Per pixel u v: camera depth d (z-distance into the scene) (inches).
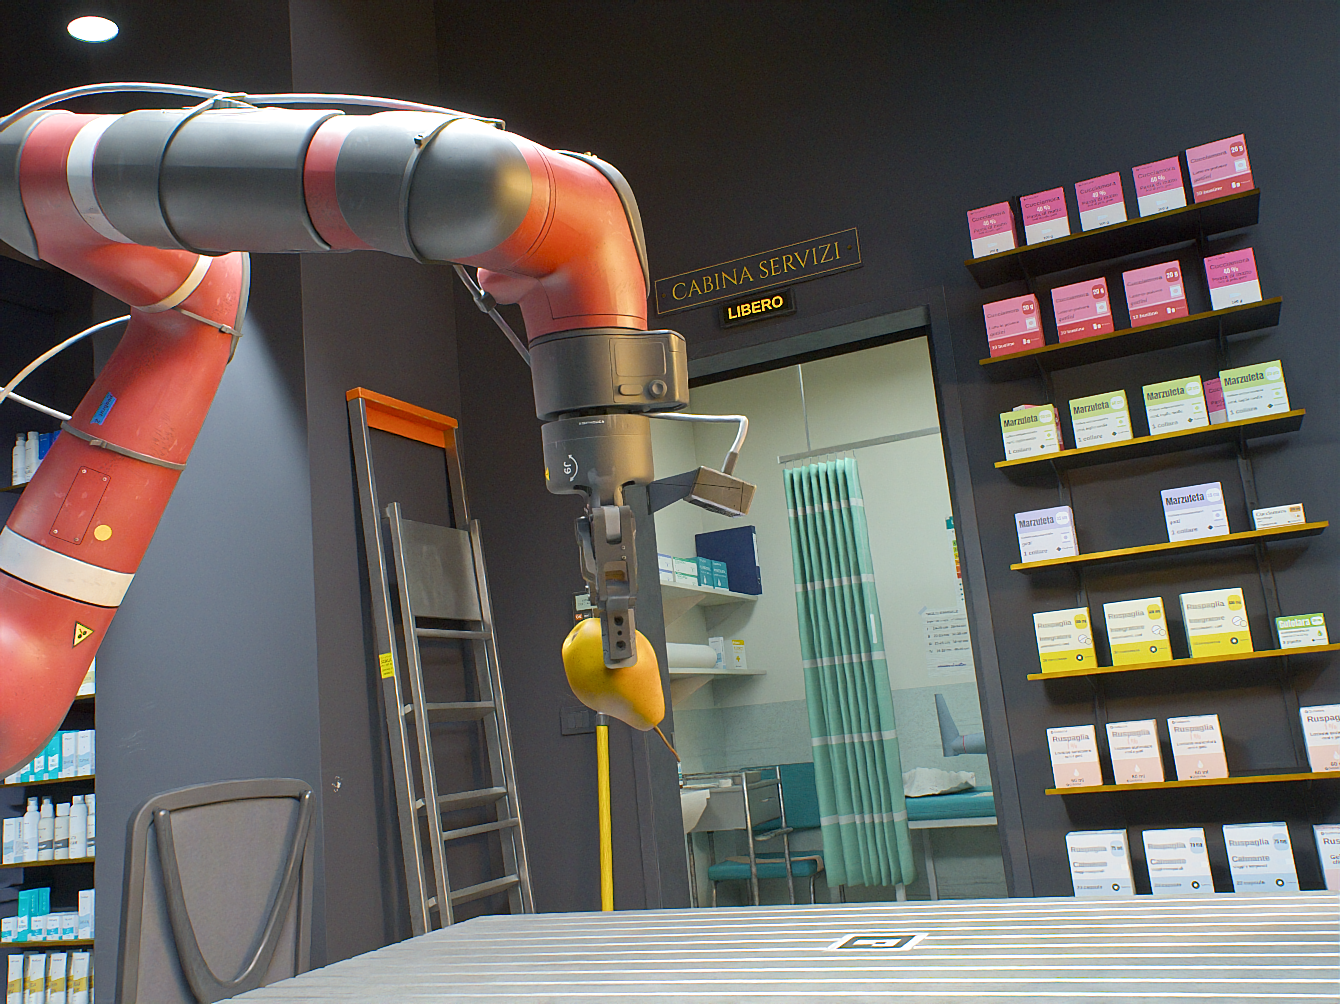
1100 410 106.81
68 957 150.79
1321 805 102.97
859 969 46.56
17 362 172.75
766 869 191.78
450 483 139.83
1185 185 113.90
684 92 139.13
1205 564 109.21
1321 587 105.13
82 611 38.99
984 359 110.98
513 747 136.98
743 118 135.41
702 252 135.31
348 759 117.50
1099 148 118.26
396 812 122.74
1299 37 112.00
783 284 130.16
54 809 166.07
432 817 116.10
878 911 59.30
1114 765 102.42
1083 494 114.46
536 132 147.27
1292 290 109.29
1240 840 97.75
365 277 133.16
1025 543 107.98
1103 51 119.40
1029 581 115.46
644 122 140.89
